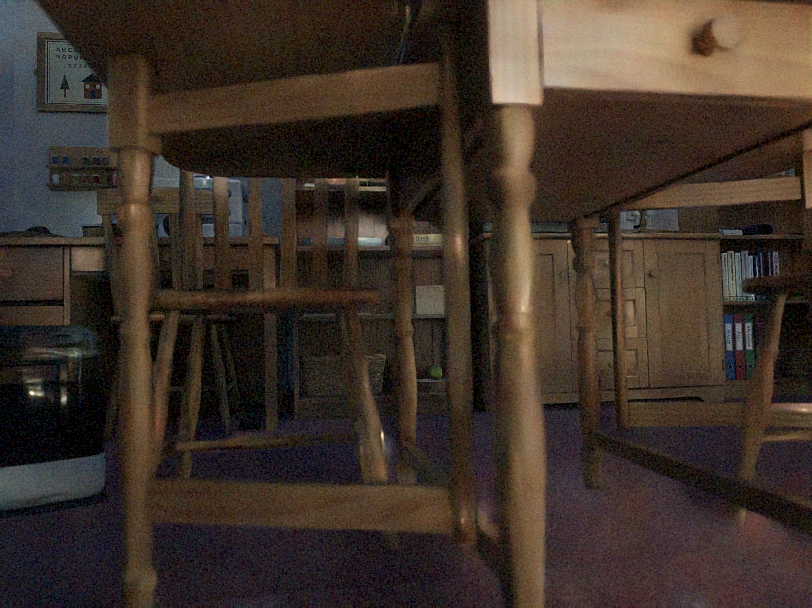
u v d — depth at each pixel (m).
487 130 0.605
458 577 0.889
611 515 1.154
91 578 0.917
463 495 0.641
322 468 1.612
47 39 2.684
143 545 0.715
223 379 2.203
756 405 1.057
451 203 0.654
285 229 1.384
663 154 0.849
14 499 1.258
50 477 1.294
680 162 0.894
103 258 2.176
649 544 0.998
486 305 2.564
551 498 1.277
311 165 1.249
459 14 0.663
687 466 0.996
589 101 0.640
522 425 0.581
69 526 1.172
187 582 0.893
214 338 2.225
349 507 0.668
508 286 0.591
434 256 2.846
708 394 2.694
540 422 0.589
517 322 0.588
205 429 2.325
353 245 1.373
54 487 1.298
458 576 0.891
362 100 0.682
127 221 0.722
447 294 0.655
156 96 0.733
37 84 2.658
